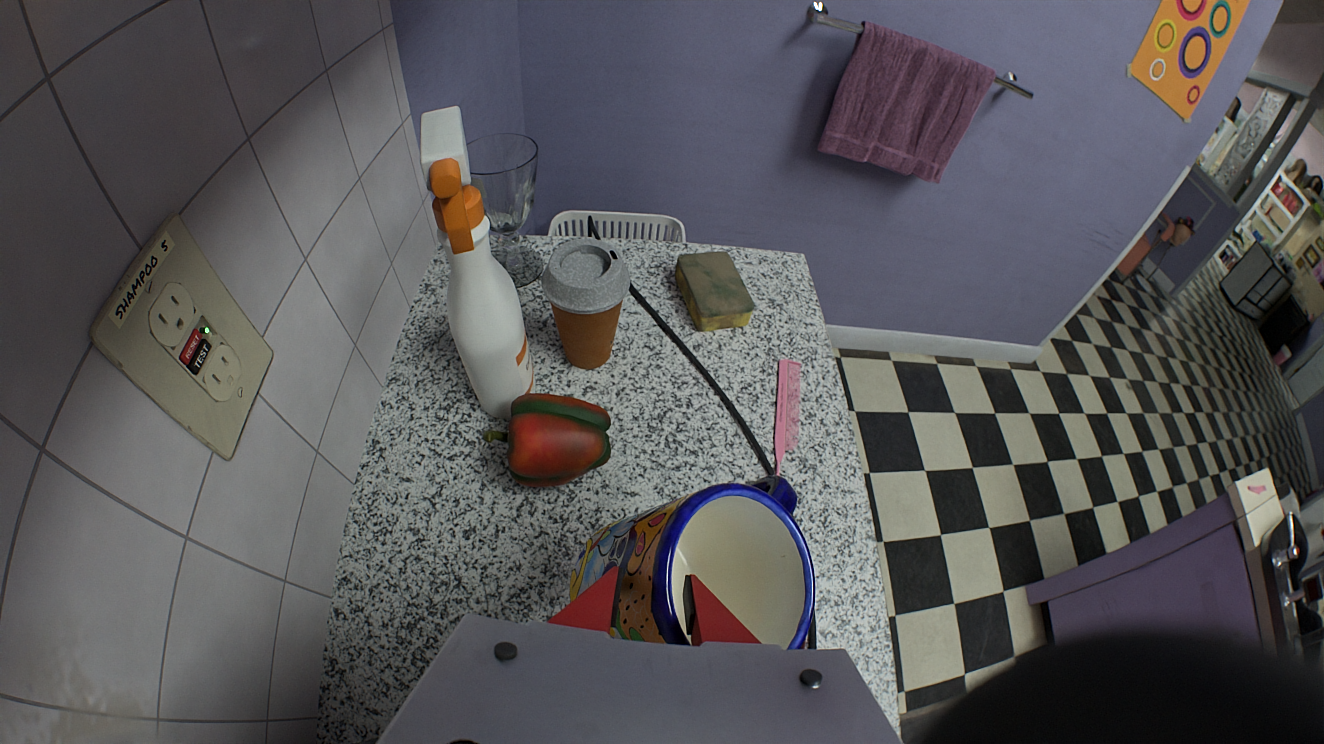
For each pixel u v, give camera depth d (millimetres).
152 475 146
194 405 177
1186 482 1520
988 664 1078
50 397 83
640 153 1078
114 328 118
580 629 133
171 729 112
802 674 103
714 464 428
